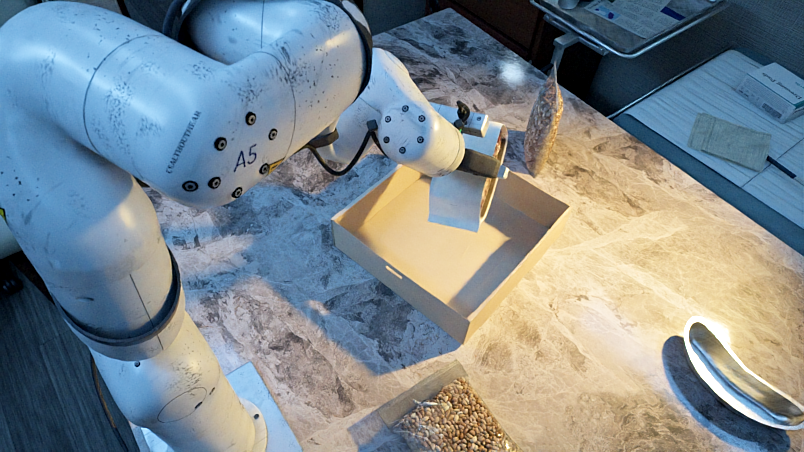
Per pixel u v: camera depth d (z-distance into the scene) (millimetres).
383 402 782
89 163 336
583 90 2158
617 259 950
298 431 754
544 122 976
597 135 1152
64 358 1762
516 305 888
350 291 897
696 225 1003
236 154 292
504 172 756
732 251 967
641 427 768
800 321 881
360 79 380
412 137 583
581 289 910
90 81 284
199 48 383
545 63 1832
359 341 841
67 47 291
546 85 1018
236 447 663
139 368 471
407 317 869
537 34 1710
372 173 1068
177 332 452
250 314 867
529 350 838
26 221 314
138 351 423
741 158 1254
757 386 787
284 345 834
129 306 380
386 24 2239
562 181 1066
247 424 687
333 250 949
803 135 1317
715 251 966
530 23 1686
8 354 1766
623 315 881
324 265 929
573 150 1122
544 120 976
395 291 886
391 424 763
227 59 370
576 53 1919
